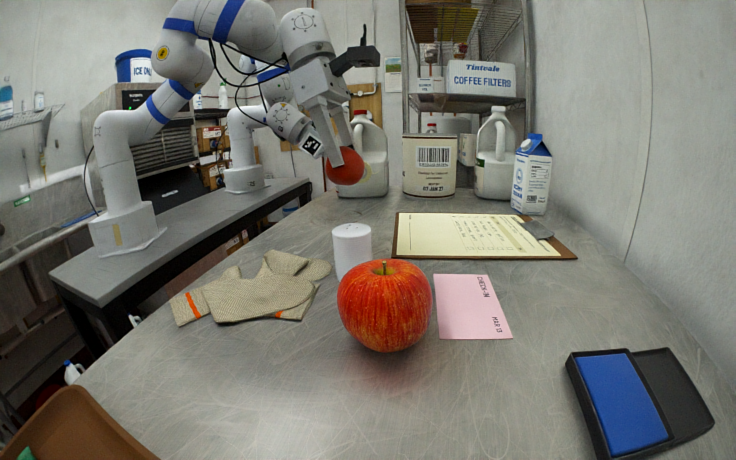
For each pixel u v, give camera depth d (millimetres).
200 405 169
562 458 118
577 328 234
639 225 310
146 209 425
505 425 154
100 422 114
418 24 916
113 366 183
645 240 294
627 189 341
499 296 305
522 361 209
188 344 234
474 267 375
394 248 438
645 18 189
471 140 1461
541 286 316
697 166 174
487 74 797
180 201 1323
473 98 907
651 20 179
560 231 490
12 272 434
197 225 524
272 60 412
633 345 191
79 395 124
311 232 526
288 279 343
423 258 405
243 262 411
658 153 251
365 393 194
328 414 175
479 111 1510
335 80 375
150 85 997
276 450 144
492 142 705
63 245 713
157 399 164
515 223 529
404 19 742
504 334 243
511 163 669
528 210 582
